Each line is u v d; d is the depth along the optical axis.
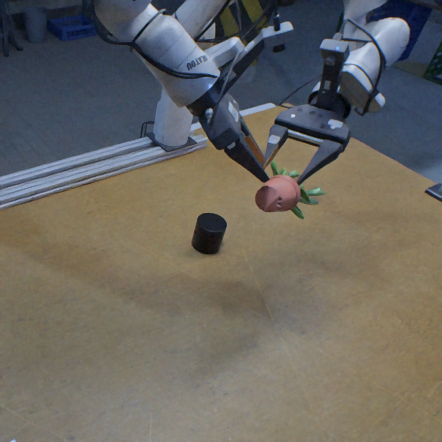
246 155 0.662
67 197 1.123
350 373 0.783
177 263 0.966
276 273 0.953
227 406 0.732
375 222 1.088
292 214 1.100
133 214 1.082
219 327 0.847
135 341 0.818
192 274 0.944
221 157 1.279
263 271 0.957
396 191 1.184
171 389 0.751
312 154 1.305
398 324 0.864
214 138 0.647
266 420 0.717
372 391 0.760
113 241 1.011
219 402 0.737
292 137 0.808
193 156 1.278
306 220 1.085
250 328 0.847
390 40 0.791
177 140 1.235
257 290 0.917
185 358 0.795
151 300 0.889
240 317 0.865
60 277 0.927
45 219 1.059
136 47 0.625
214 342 0.822
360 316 0.876
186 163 1.251
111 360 0.788
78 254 0.977
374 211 1.119
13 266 0.945
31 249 0.984
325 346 0.823
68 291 0.900
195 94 0.637
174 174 1.210
